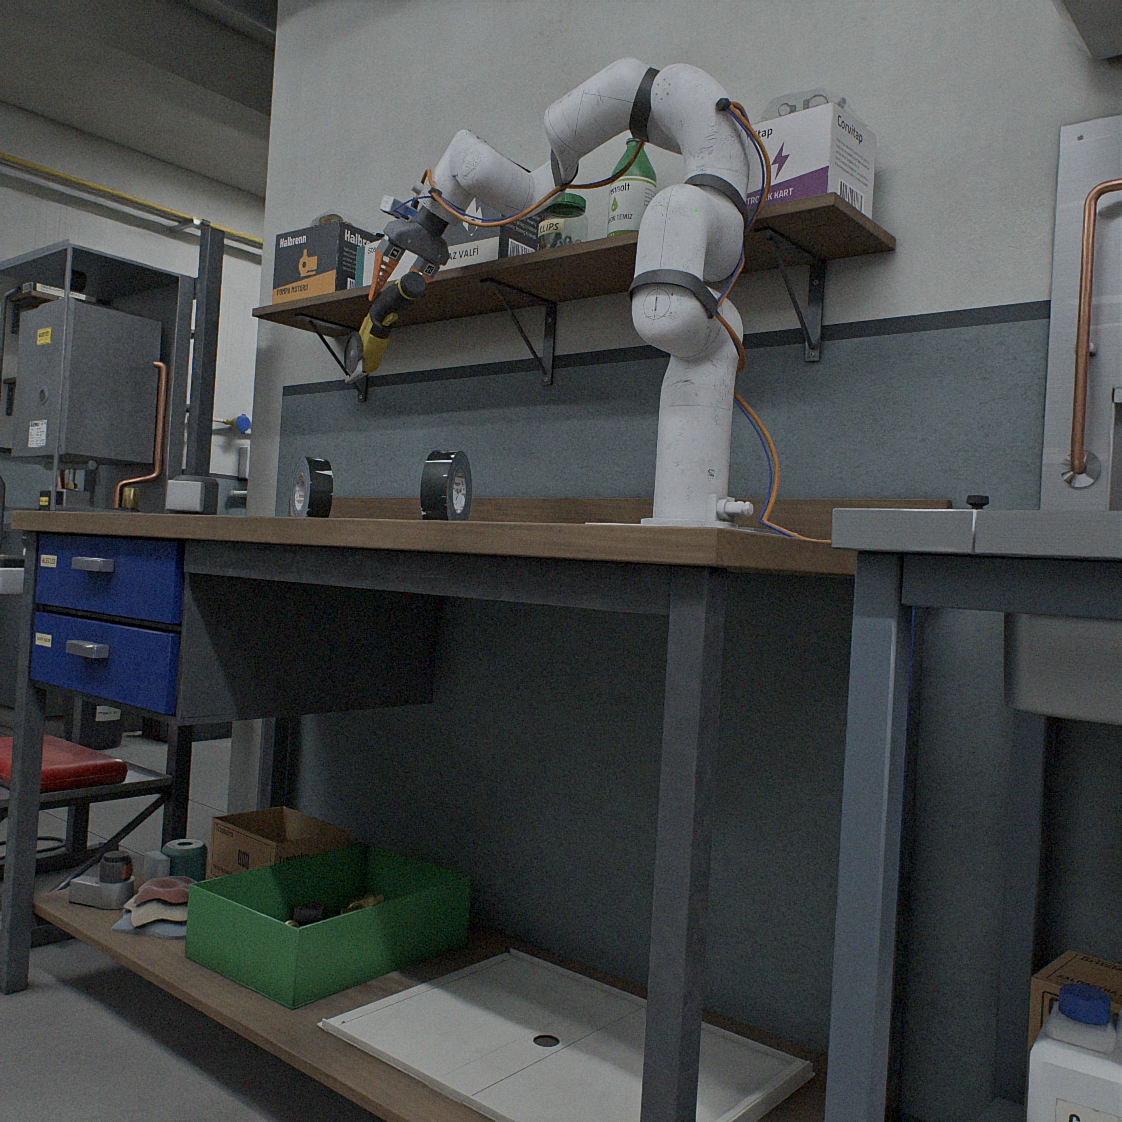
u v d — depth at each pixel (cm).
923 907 140.2
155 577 157.6
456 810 197.9
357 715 218.0
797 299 156.7
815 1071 140.4
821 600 151.8
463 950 176.5
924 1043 139.2
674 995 94.9
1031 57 136.4
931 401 142.8
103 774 217.1
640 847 170.3
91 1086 155.2
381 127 222.1
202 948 163.5
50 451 223.9
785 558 102.6
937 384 142.4
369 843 213.6
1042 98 135.3
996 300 137.8
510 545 108.0
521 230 180.1
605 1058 139.7
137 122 463.8
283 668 168.1
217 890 170.6
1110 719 77.8
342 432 225.7
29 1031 171.2
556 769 182.5
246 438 551.7
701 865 96.2
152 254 506.5
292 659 169.4
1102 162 129.4
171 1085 156.8
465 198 161.4
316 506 191.3
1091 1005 95.0
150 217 505.0
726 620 161.9
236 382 545.7
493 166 152.1
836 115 136.5
